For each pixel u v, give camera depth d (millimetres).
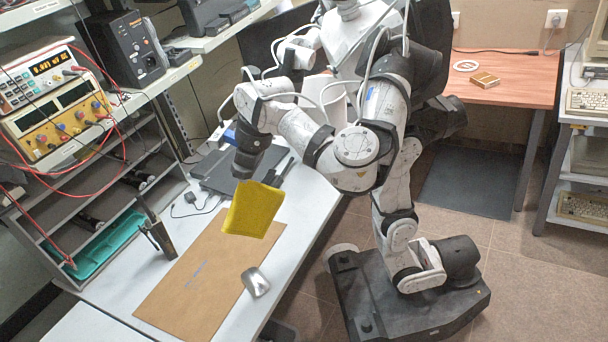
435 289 1678
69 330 1196
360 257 1879
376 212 1421
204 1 1459
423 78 797
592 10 1867
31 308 1385
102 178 1348
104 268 1372
